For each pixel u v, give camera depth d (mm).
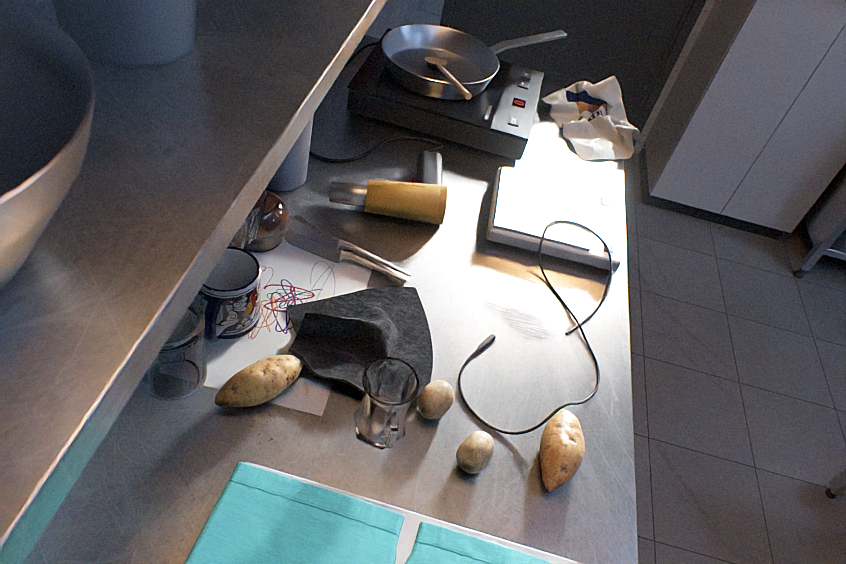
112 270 328
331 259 1011
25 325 297
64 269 323
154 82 450
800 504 1935
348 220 1088
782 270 2728
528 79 1422
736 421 2114
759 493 1937
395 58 1373
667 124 2826
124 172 381
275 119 446
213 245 362
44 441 261
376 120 1315
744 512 1882
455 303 999
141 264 334
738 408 2154
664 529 1799
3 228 235
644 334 2318
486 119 1273
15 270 289
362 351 894
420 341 928
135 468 731
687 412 2104
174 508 708
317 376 860
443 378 895
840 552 1847
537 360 948
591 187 1285
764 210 2737
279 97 465
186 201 373
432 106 1270
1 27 323
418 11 2928
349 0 599
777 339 2424
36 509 249
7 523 237
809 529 1881
